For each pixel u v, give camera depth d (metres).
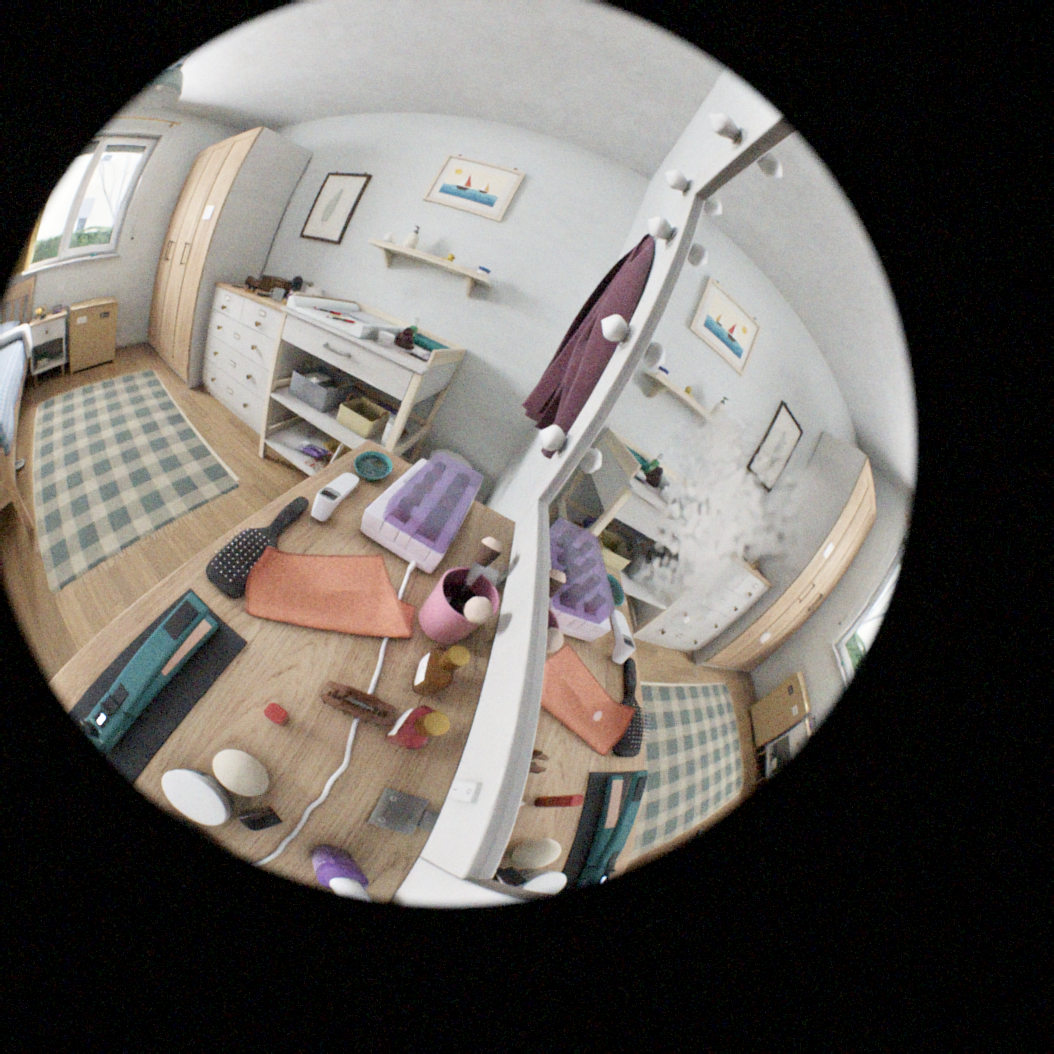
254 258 1.576
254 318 1.333
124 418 1.026
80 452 0.638
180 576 0.244
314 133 1.208
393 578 0.431
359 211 1.419
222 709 0.143
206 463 1.220
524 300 1.383
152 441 1.076
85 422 0.759
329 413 1.405
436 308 1.528
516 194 1.170
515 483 1.134
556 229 1.192
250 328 1.363
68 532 0.373
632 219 1.031
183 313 1.396
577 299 1.300
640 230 0.828
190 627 0.170
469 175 1.177
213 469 1.221
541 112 0.748
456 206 1.266
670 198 0.508
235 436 1.517
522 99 0.685
